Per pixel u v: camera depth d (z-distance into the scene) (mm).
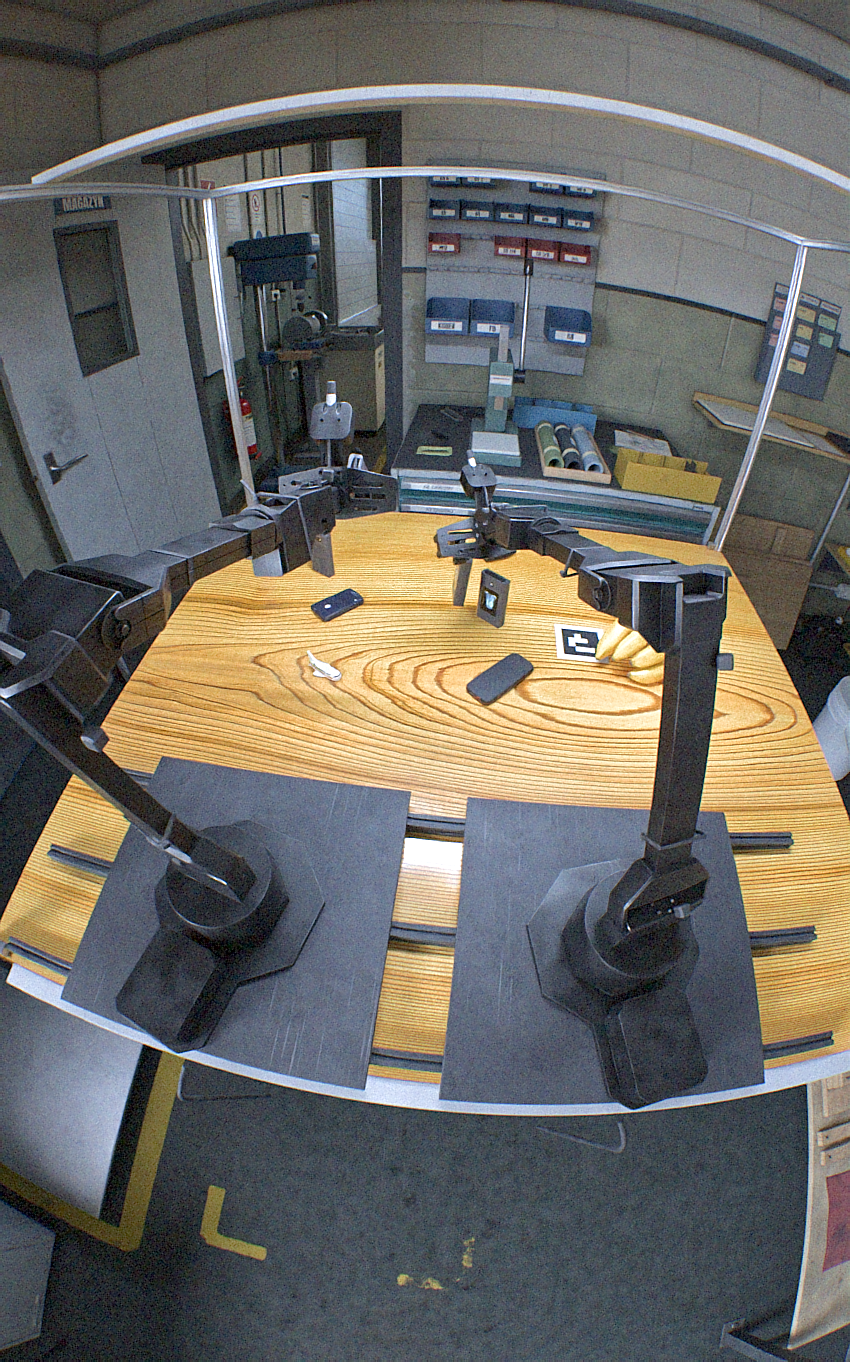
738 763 727
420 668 881
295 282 2500
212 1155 901
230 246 2327
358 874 593
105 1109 896
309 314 3294
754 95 760
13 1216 568
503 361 1270
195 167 1709
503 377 1281
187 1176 845
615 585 372
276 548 437
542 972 496
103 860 592
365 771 732
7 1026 999
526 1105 419
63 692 227
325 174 702
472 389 1845
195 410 1969
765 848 613
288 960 507
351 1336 538
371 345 3586
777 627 2141
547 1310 581
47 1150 766
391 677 866
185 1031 418
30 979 480
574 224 1225
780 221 1097
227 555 371
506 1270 687
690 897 424
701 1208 733
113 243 1220
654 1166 856
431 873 621
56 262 1045
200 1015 444
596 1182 849
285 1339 512
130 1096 973
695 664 345
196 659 897
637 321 1534
